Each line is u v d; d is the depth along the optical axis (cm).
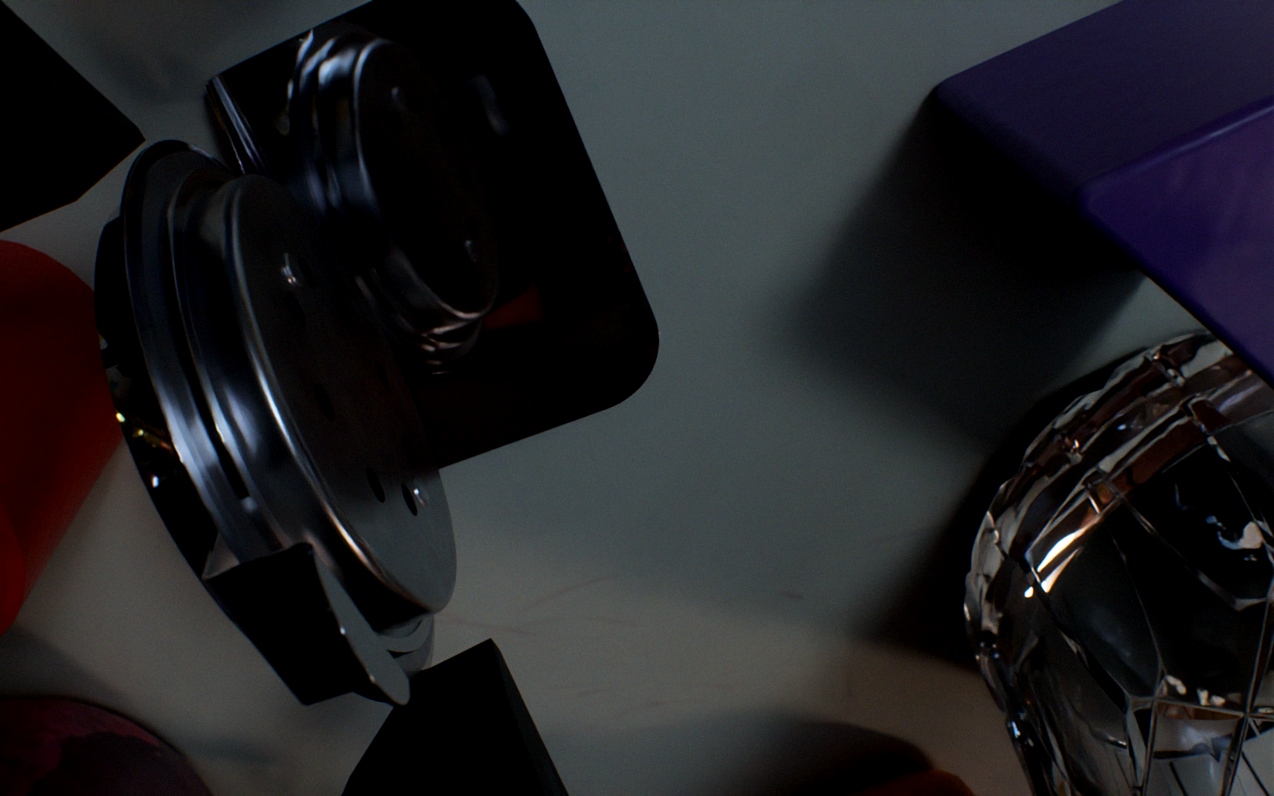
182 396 7.0
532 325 13.0
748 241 12.6
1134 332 13.6
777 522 15.0
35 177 7.2
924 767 18.3
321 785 17.6
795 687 16.9
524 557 15.0
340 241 12.2
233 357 7.4
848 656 16.6
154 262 7.4
